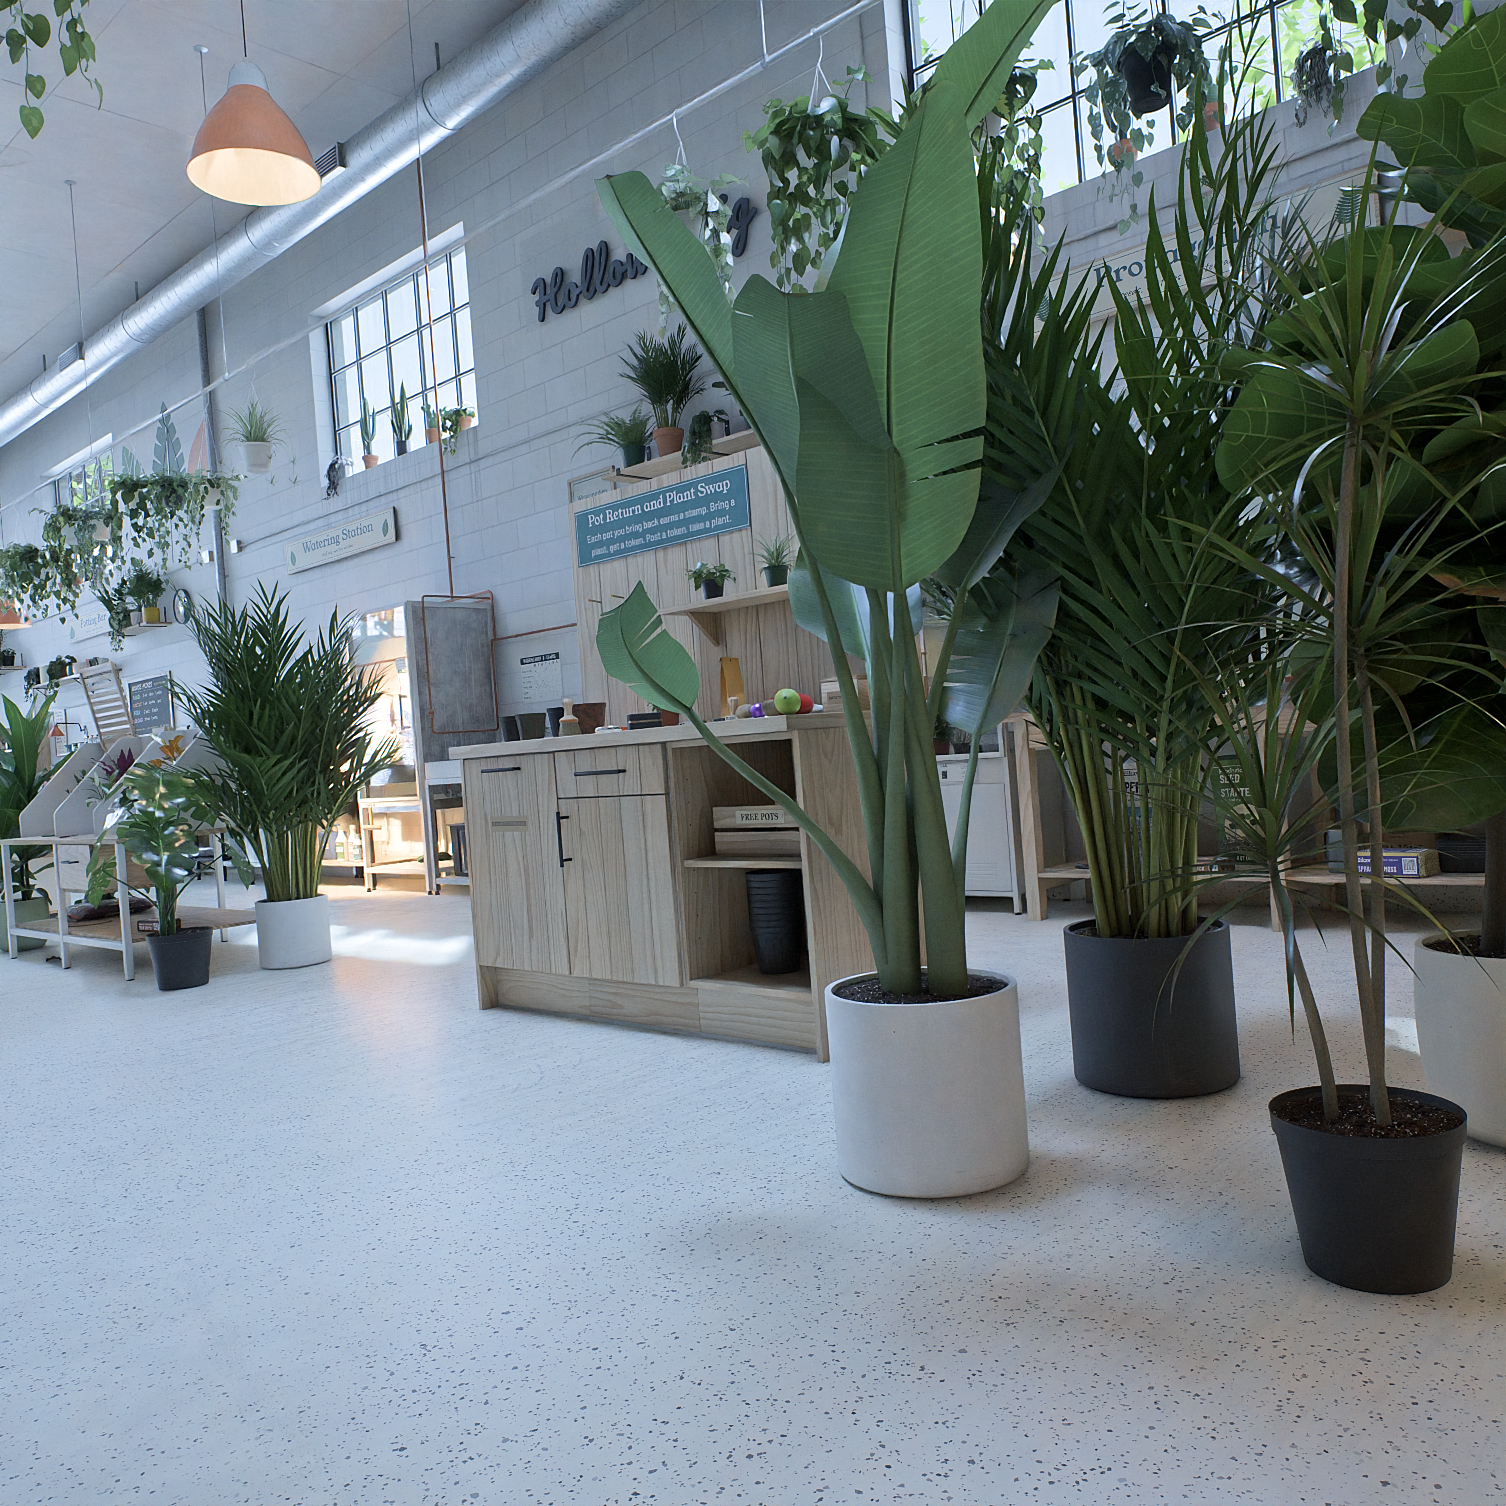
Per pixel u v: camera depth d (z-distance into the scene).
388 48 7.788
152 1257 2.178
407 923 6.689
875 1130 2.194
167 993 4.993
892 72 6.123
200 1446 1.541
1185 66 3.439
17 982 5.616
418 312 9.274
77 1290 2.057
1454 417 2.153
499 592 8.505
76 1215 2.427
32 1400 1.692
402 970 5.117
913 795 2.244
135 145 8.719
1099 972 2.676
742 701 3.749
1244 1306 1.694
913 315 1.918
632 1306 1.839
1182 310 2.450
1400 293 1.732
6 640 15.550
